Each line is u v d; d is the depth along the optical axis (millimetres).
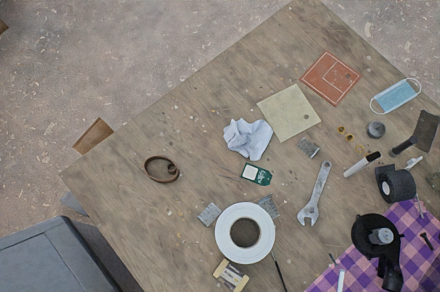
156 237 1009
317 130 1109
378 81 1162
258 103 1132
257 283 974
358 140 1100
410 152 1089
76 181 1055
